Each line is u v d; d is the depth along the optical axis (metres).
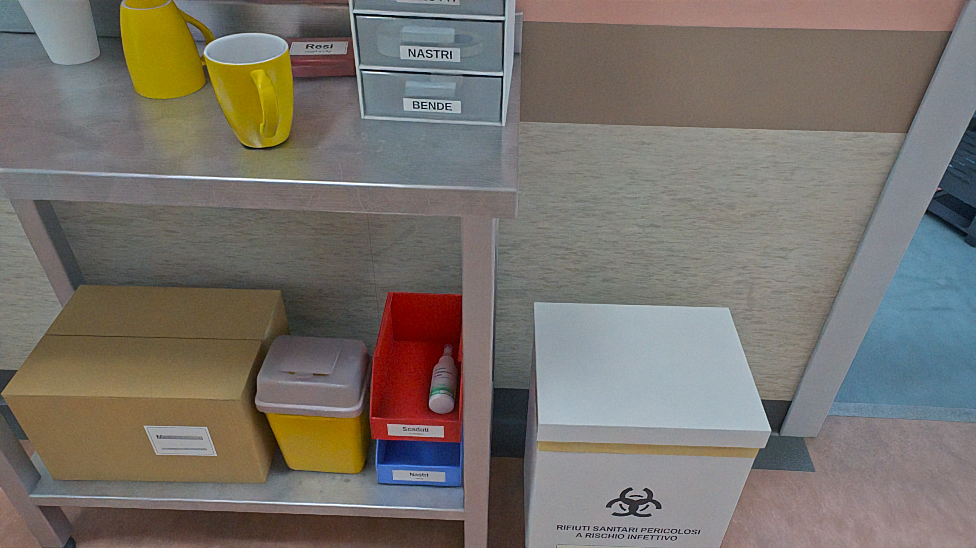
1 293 1.447
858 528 1.449
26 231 1.259
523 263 1.350
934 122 1.131
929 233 2.226
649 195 1.246
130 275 1.405
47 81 0.966
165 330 1.239
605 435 1.063
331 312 1.448
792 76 1.103
